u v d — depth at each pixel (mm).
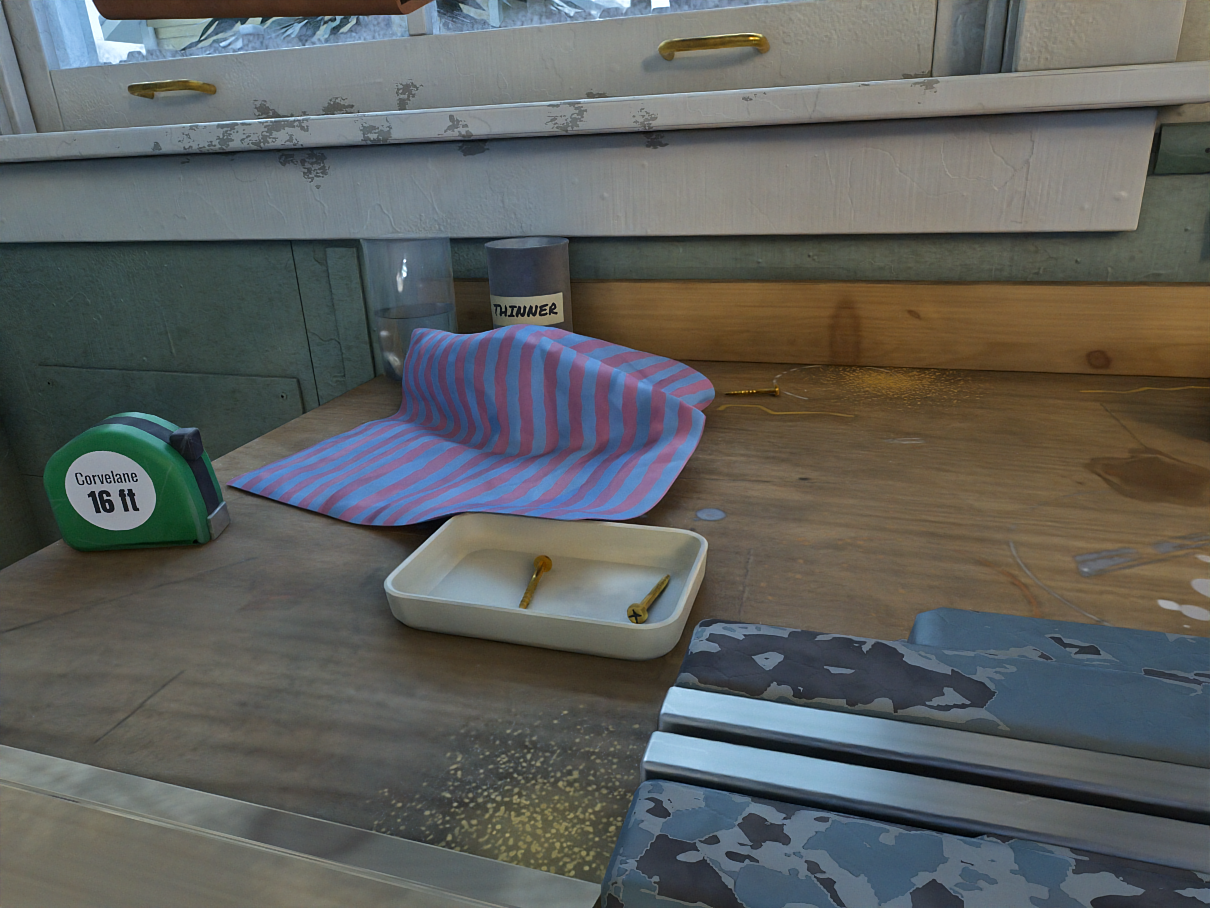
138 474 419
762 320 709
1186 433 524
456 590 376
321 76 810
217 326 913
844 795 92
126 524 429
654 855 86
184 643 353
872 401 612
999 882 81
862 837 87
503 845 244
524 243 740
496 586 378
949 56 647
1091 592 357
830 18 663
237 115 853
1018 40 586
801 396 631
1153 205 612
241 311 896
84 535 431
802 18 669
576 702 305
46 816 242
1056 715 103
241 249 867
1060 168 607
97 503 424
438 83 777
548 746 283
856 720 103
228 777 277
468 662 331
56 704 318
